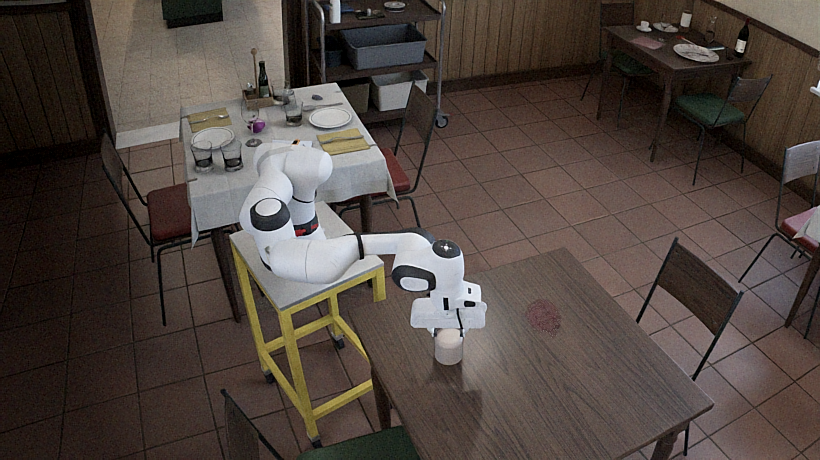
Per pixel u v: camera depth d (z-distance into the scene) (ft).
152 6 18.528
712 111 13.867
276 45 16.924
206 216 6.954
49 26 9.265
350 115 8.970
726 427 8.324
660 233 12.143
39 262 8.112
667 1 16.696
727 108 14.173
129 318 7.724
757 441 8.168
